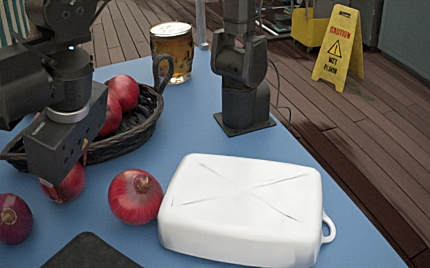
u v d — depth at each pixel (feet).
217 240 1.305
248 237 1.270
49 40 1.006
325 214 1.534
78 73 1.094
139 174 1.485
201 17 3.034
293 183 1.468
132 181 1.442
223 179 1.499
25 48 0.942
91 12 1.014
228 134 2.088
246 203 1.385
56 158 1.166
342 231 1.502
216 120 2.230
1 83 0.891
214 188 1.457
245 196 1.416
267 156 1.947
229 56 1.900
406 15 8.232
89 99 1.242
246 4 1.679
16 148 1.853
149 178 1.497
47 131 1.166
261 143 2.042
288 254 1.273
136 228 1.549
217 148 2.013
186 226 1.318
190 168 1.559
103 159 1.909
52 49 0.996
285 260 1.292
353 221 1.545
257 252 1.293
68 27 0.972
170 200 1.404
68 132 1.200
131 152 1.996
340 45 7.813
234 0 1.682
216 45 1.908
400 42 8.810
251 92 1.996
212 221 1.314
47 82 1.011
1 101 0.952
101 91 1.399
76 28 0.997
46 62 1.074
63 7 0.925
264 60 1.902
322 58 8.267
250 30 1.795
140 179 1.449
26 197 1.686
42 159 1.186
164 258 1.417
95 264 1.368
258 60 1.855
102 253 1.418
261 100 2.093
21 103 0.959
